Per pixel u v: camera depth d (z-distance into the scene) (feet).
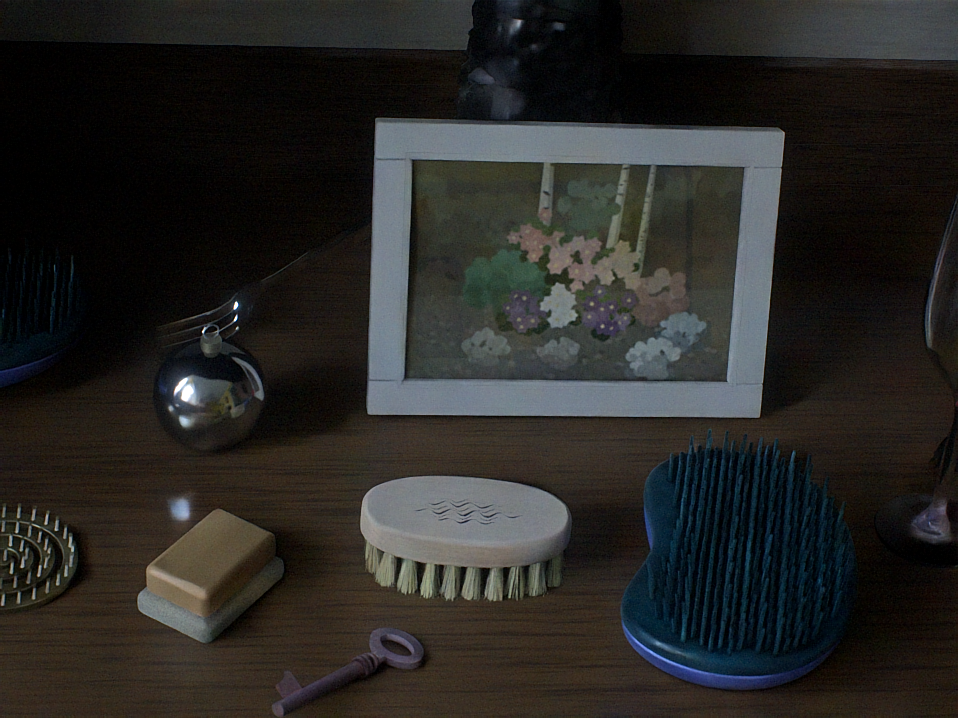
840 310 4.080
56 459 3.518
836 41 4.330
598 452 3.649
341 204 4.260
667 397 3.715
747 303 3.680
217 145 4.268
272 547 3.263
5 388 3.668
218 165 4.294
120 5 4.115
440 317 3.642
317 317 3.922
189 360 3.466
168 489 3.476
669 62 4.275
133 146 4.249
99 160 4.259
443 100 4.265
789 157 4.430
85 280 3.963
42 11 4.105
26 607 3.206
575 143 3.563
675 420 3.743
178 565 3.183
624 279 3.658
